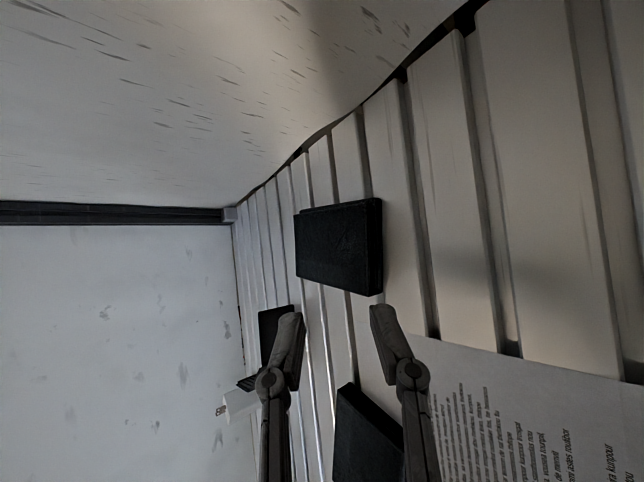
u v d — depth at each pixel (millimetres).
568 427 100
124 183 298
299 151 430
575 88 91
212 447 445
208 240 477
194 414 431
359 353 203
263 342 265
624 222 91
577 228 94
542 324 105
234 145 234
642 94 79
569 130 93
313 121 209
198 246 465
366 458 181
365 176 189
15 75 131
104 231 375
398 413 174
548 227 101
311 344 268
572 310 97
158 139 206
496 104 112
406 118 160
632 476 86
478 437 130
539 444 108
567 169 95
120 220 364
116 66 135
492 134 115
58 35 114
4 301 306
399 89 158
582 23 95
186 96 165
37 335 324
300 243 237
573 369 98
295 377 93
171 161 246
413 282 156
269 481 60
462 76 124
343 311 217
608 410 90
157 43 120
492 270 123
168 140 209
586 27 95
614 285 94
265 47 125
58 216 322
